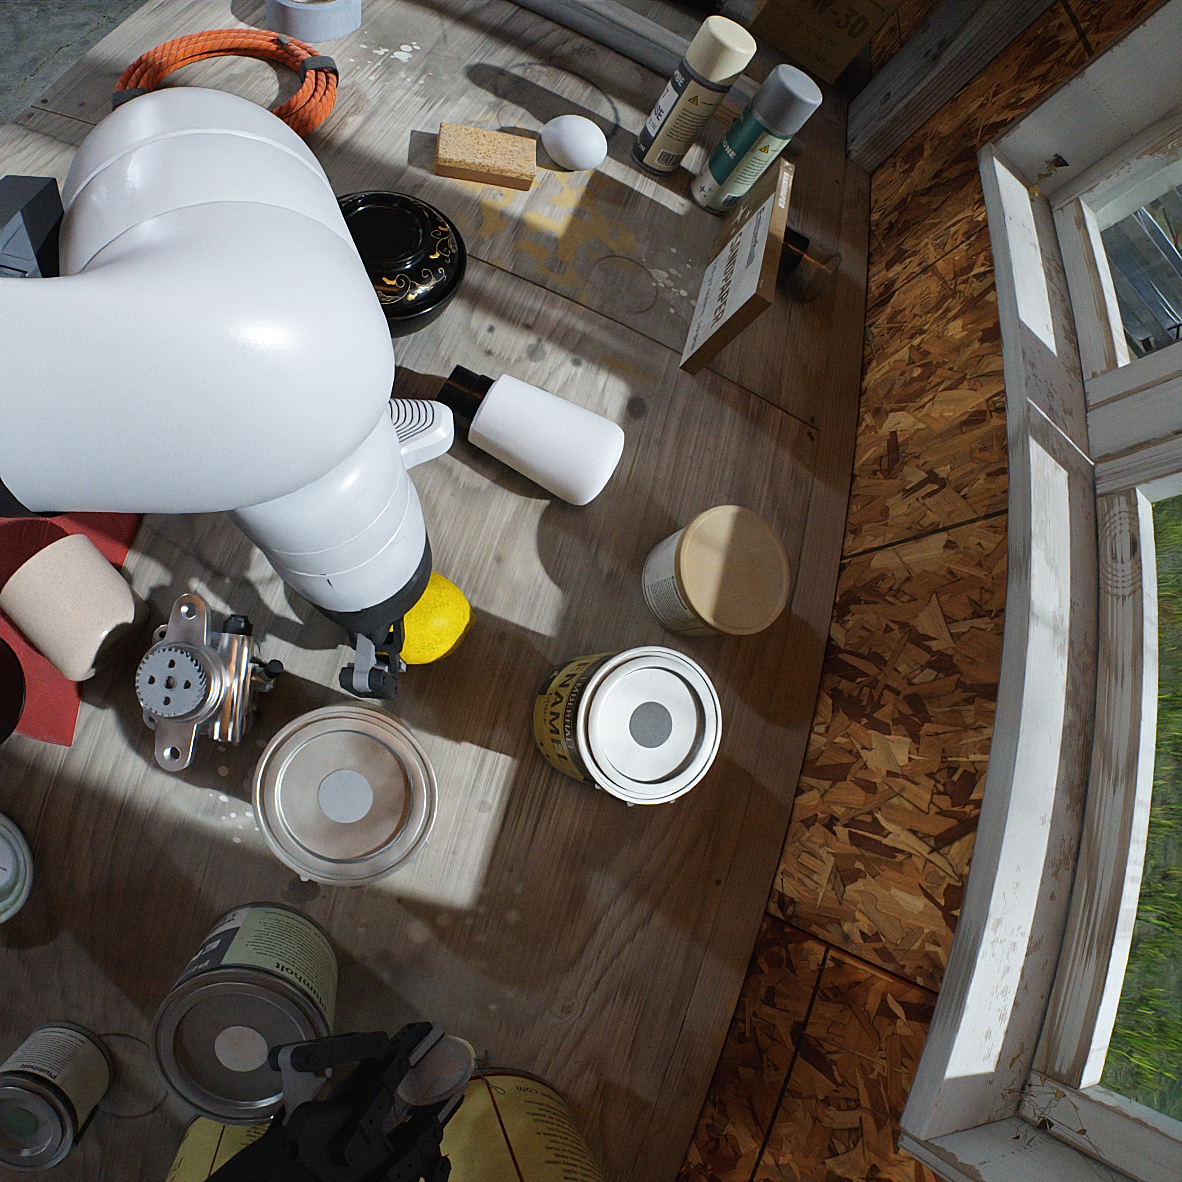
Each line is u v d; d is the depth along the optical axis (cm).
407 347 50.4
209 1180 15.4
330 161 50.4
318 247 9.5
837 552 64.3
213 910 37.6
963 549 48.2
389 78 54.5
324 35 51.4
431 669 46.9
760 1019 48.2
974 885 34.6
